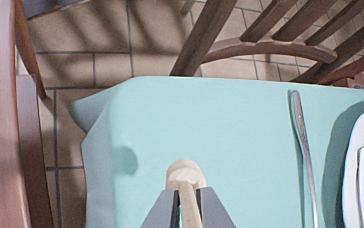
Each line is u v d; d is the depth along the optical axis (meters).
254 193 0.214
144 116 0.205
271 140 0.227
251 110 0.227
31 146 0.662
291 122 0.236
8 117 0.227
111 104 0.203
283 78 1.182
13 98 0.233
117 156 0.196
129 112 0.203
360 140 0.236
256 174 0.217
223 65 1.114
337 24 0.365
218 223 0.099
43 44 0.960
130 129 0.200
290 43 0.426
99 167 0.252
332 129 0.249
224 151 0.214
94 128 0.265
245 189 0.212
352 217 0.216
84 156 0.357
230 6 0.277
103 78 0.988
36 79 0.702
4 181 0.217
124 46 1.029
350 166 0.222
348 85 0.676
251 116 0.226
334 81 0.744
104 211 0.234
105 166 0.220
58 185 0.889
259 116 0.228
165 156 0.203
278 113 0.234
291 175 0.226
